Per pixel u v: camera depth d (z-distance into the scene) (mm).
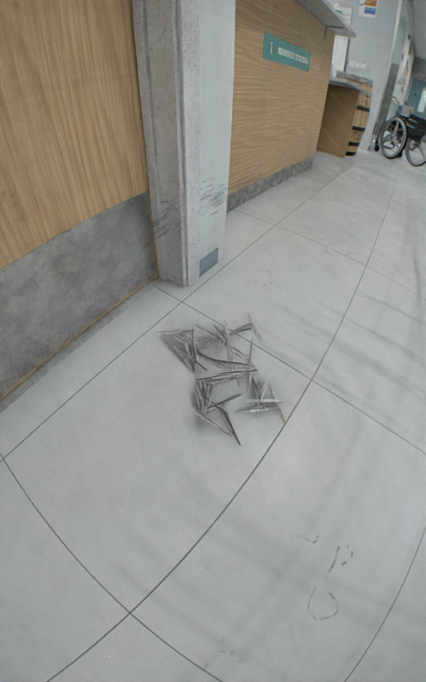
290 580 371
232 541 432
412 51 3191
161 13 307
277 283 887
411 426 540
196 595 368
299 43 829
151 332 769
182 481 515
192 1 291
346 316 785
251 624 323
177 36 343
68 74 342
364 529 411
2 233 438
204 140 580
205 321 788
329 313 794
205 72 446
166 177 619
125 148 542
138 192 651
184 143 529
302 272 925
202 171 643
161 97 460
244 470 523
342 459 516
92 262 662
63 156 446
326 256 993
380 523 412
